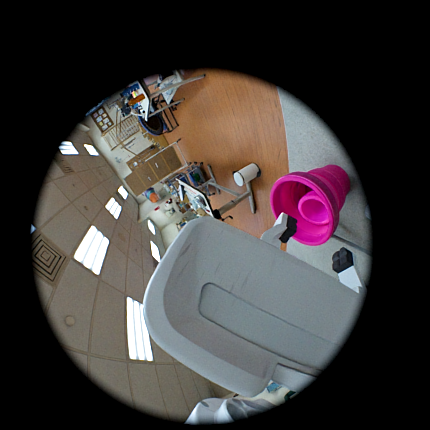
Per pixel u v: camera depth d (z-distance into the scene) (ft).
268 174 4.311
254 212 6.617
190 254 0.222
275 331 0.172
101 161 16.021
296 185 0.468
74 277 4.776
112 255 8.682
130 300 7.782
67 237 5.374
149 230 21.947
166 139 13.389
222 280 0.206
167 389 5.284
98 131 15.079
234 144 4.847
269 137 3.224
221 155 6.274
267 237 0.280
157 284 0.181
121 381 3.697
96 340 4.063
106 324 5.055
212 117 4.720
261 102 2.550
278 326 0.175
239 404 0.189
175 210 28.735
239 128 3.984
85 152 11.694
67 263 4.716
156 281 0.184
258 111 2.856
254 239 0.247
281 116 2.417
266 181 4.639
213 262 0.221
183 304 0.179
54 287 3.538
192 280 0.202
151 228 23.951
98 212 9.587
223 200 10.023
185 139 8.872
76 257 5.435
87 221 7.676
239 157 5.150
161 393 4.776
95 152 15.035
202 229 0.252
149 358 5.968
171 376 6.293
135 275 10.161
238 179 4.740
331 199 0.281
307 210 0.456
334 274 0.677
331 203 0.281
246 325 0.178
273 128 2.887
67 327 3.239
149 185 11.479
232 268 0.216
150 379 4.974
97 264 6.741
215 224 0.262
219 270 0.214
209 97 3.903
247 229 9.113
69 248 5.228
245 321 0.181
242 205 7.695
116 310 6.196
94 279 5.949
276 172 3.912
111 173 18.115
